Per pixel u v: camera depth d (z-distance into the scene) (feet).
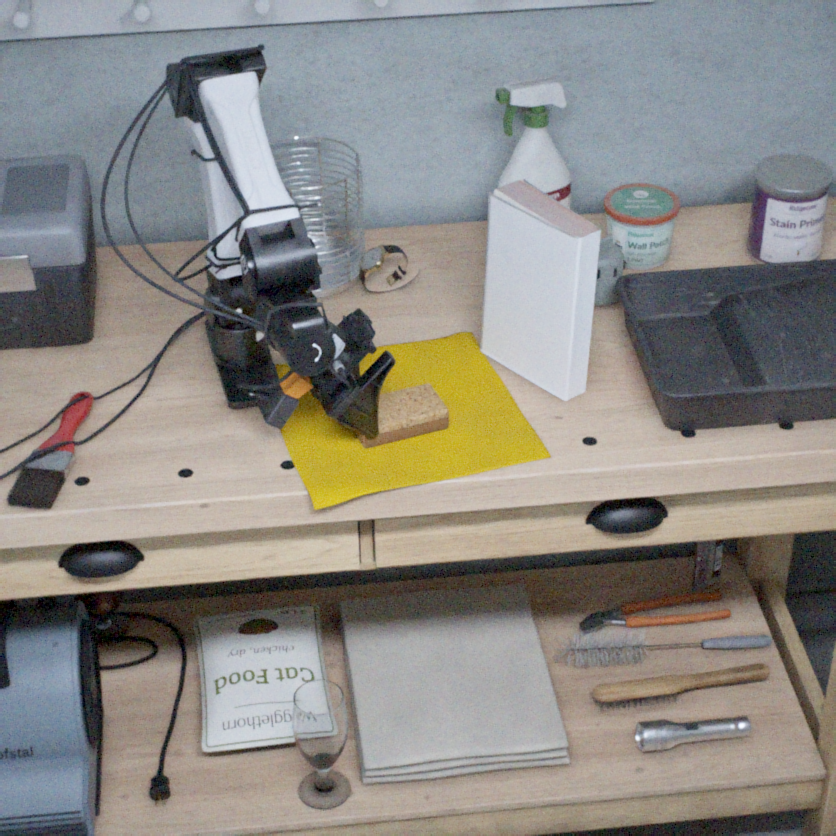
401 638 8.848
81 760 8.001
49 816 7.872
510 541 7.217
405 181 8.245
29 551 6.971
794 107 8.239
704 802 8.375
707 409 6.913
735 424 6.988
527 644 8.793
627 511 7.117
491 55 7.914
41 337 7.476
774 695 8.709
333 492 6.709
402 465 6.836
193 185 8.136
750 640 8.933
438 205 8.341
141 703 8.731
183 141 7.999
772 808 8.455
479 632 8.867
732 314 7.510
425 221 8.385
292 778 8.320
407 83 7.950
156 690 8.802
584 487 6.851
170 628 9.147
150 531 6.744
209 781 8.313
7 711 7.814
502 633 8.859
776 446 6.902
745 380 7.212
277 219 6.409
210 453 6.921
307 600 9.323
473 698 8.504
